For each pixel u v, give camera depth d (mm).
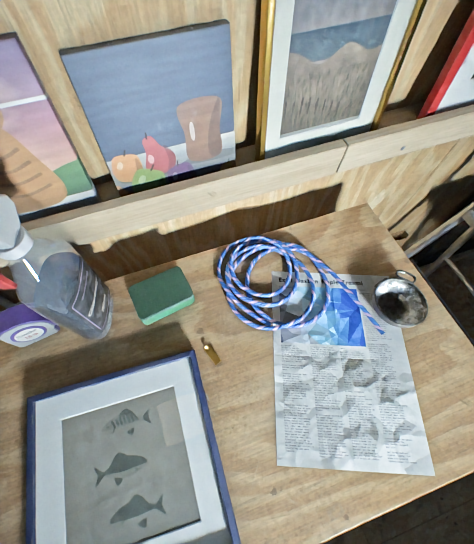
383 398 429
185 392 427
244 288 497
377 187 738
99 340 476
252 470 392
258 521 368
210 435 394
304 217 745
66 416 414
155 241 624
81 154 401
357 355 458
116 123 348
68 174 374
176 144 391
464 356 456
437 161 726
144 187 423
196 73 336
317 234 564
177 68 326
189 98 354
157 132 371
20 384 447
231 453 401
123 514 366
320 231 567
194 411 415
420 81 489
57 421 412
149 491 376
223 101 369
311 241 557
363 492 380
